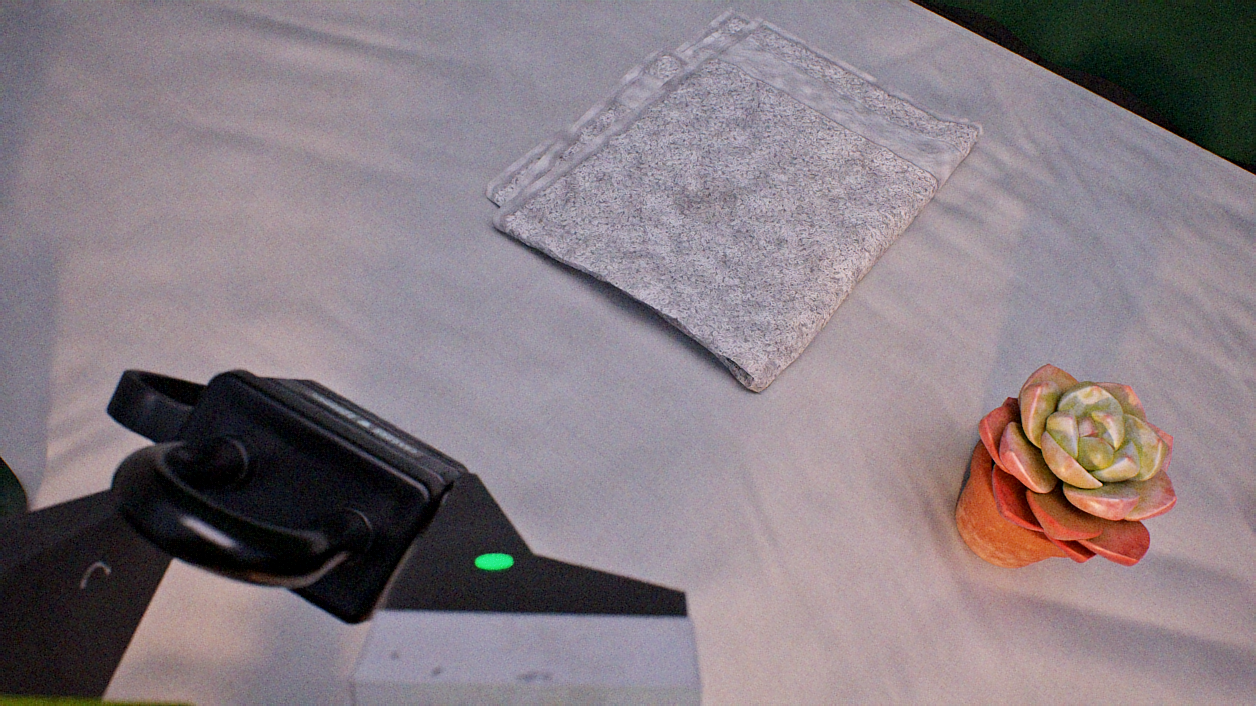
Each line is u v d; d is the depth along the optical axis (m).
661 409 0.410
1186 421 0.429
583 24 0.570
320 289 0.434
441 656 0.092
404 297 0.435
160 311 0.419
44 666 0.114
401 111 0.510
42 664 0.114
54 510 0.130
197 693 0.324
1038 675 0.353
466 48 0.547
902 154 0.499
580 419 0.403
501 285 0.444
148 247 0.440
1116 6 0.542
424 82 0.526
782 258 0.446
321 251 0.447
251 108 0.502
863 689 0.344
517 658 0.093
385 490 0.138
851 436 0.409
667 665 0.093
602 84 0.538
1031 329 0.454
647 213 0.458
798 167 0.486
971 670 0.352
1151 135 0.552
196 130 0.489
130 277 0.429
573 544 0.369
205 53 0.526
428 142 0.498
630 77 0.525
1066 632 0.364
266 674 0.330
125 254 0.436
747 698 0.339
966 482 0.400
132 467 0.109
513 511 0.375
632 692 0.090
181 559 0.105
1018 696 0.347
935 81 0.565
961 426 0.417
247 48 0.532
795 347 0.418
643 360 0.425
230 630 0.338
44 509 0.131
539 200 0.457
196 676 0.328
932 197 0.504
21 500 0.352
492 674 0.090
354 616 0.136
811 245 0.449
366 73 0.527
